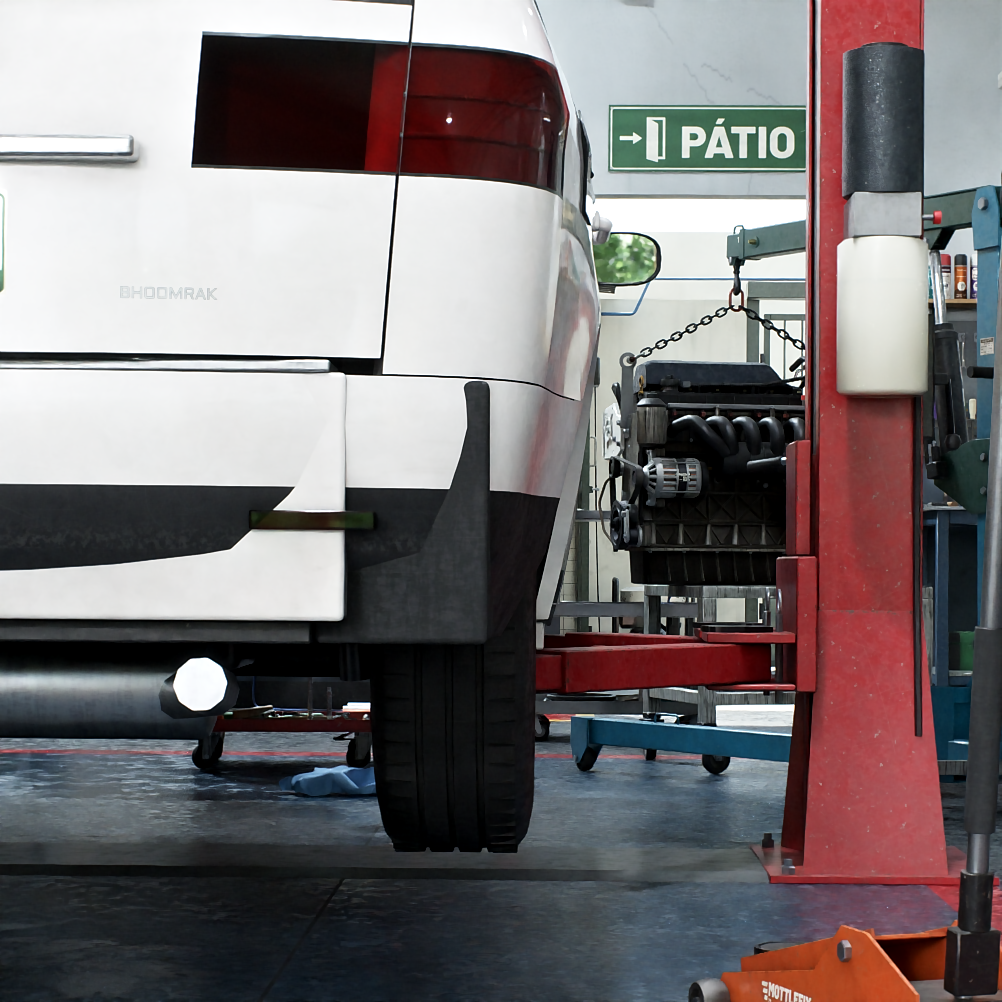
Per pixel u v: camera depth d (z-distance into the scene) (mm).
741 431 7683
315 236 3084
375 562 3120
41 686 3266
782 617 5141
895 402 5150
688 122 10833
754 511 7728
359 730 7647
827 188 5164
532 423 3249
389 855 5315
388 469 3093
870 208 4981
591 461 15113
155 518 3049
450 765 3630
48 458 3029
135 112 3066
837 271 5054
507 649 3565
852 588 5143
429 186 3124
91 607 3070
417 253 3113
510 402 3182
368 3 3153
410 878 5033
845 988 3101
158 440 3036
